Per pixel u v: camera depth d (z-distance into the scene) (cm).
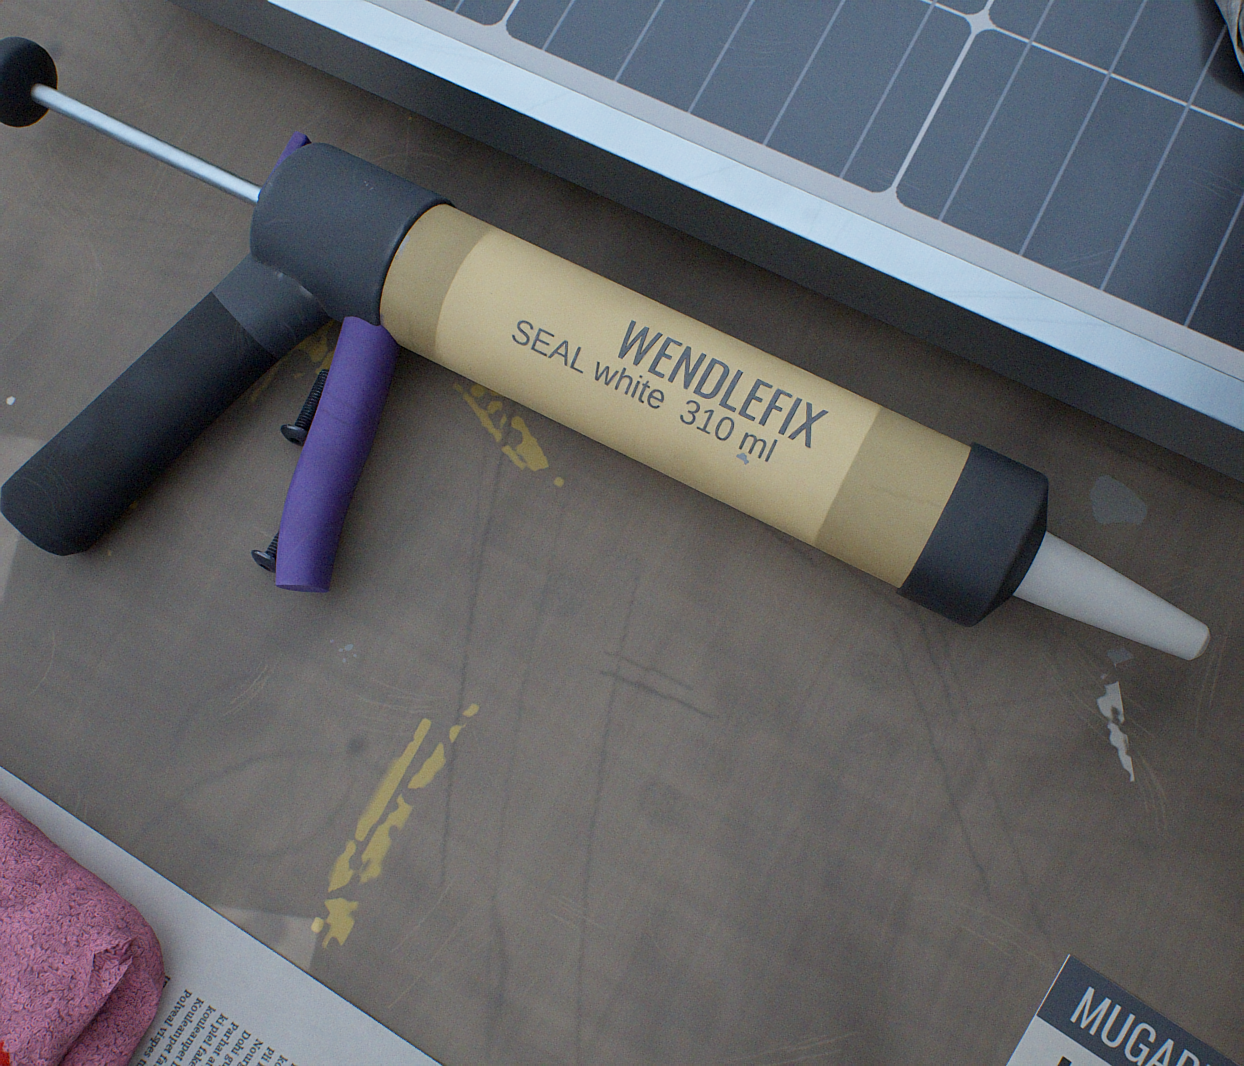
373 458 46.2
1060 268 40.1
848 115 41.8
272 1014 41.5
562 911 41.9
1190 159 40.8
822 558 44.4
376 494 45.8
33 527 43.1
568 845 42.4
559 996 41.2
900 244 40.4
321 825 43.0
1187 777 41.9
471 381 46.7
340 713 43.9
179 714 44.2
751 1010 40.8
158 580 45.4
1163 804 41.8
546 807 42.8
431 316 42.2
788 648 43.7
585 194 48.3
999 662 43.2
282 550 42.4
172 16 51.3
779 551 44.5
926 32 42.4
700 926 41.6
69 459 43.2
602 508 45.2
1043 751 42.4
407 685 44.0
